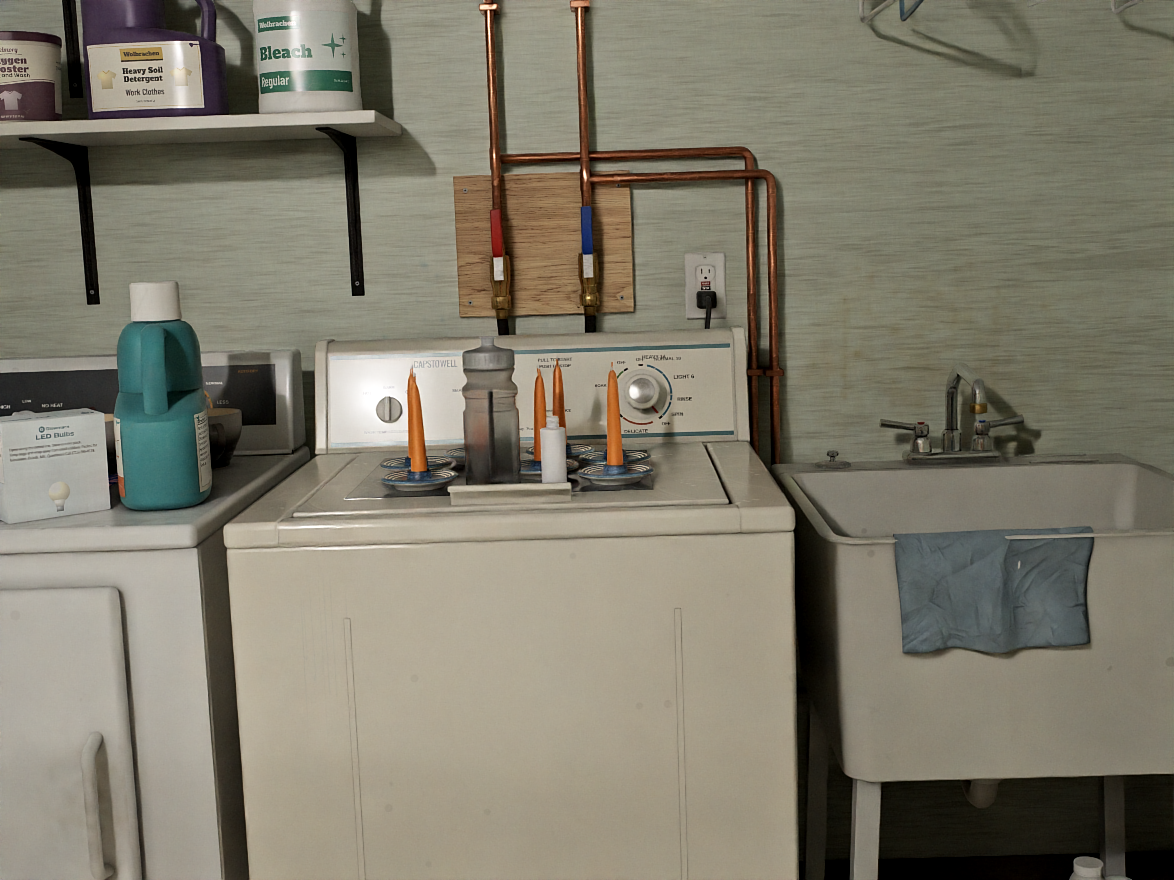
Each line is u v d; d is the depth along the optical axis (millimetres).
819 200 2442
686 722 1742
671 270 2461
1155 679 1867
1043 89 2413
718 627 1725
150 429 1793
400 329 2479
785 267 2458
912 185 2437
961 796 2588
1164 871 2601
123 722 1732
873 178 2436
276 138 2400
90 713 1726
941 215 2444
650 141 2431
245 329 2481
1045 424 2492
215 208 2453
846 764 1918
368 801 1760
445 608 1725
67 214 2456
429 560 1717
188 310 2478
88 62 2217
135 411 1808
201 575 1739
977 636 1835
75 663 1718
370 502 1801
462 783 1756
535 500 1765
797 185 2439
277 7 2175
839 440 2499
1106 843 2388
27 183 2450
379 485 1920
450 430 2257
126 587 1735
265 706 1744
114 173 2446
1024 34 2401
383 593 1723
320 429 2256
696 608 1722
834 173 2436
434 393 2263
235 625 1730
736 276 2461
